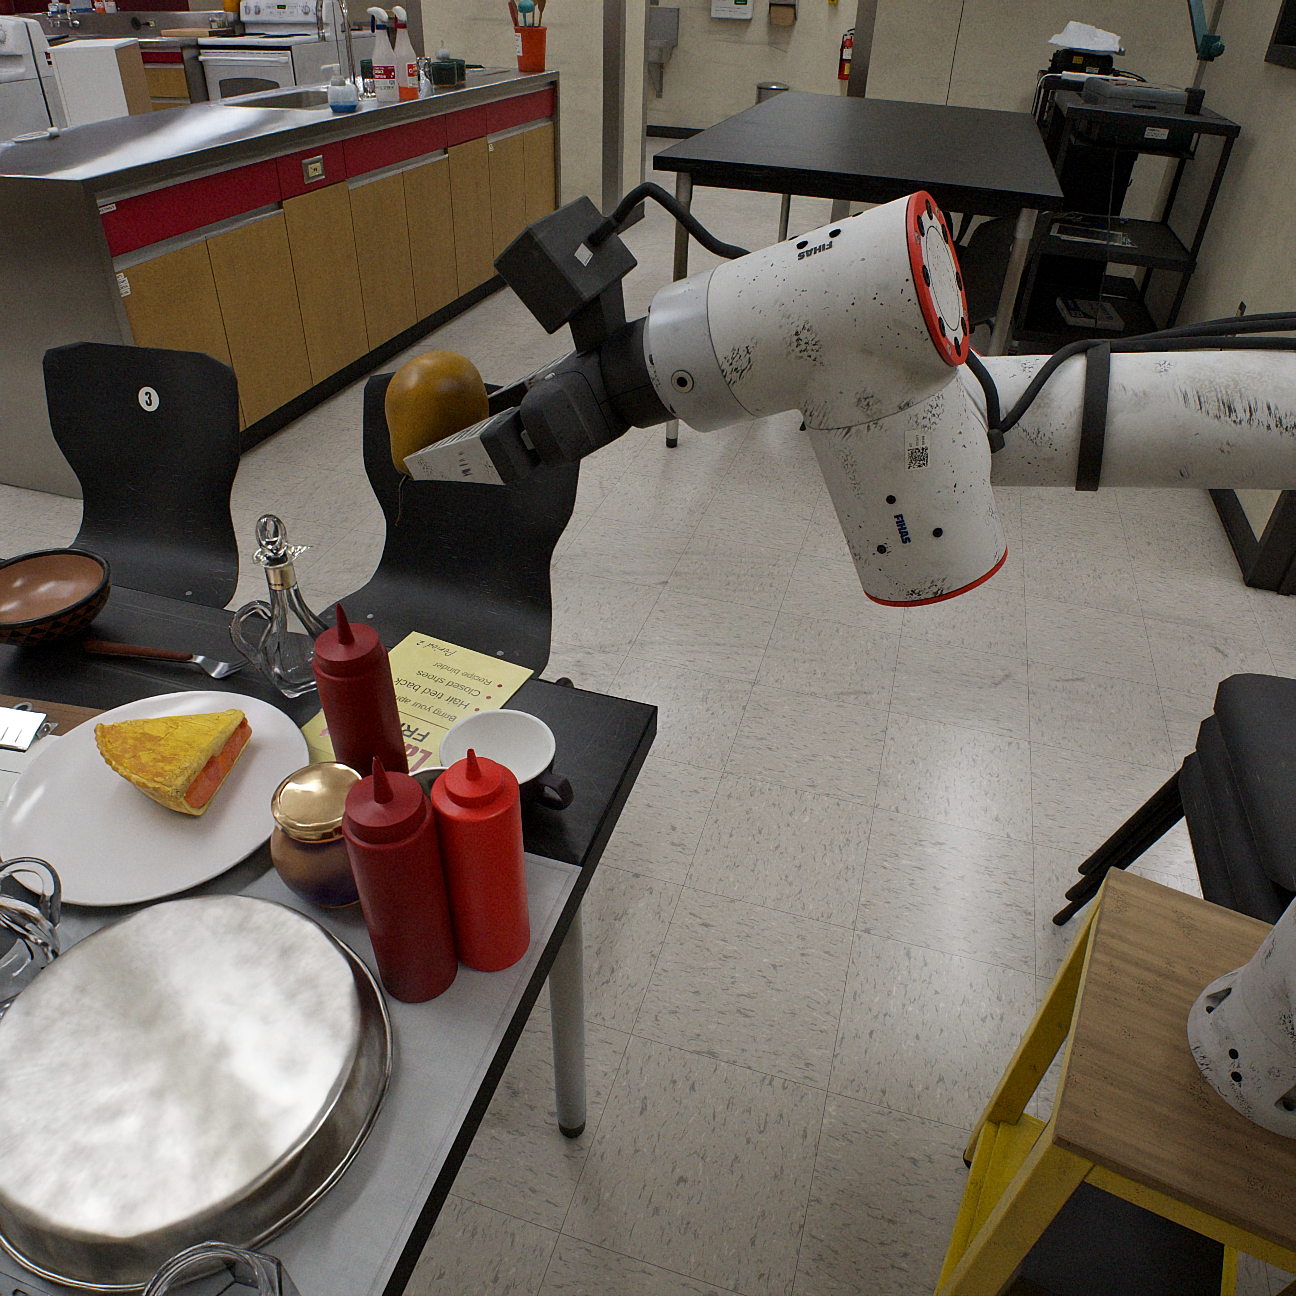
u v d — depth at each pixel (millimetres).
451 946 638
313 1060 556
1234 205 3300
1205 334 516
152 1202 485
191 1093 535
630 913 1616
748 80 8317
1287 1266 672
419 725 872
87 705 881
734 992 1497
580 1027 1135
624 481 2927
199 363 1496
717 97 8473
